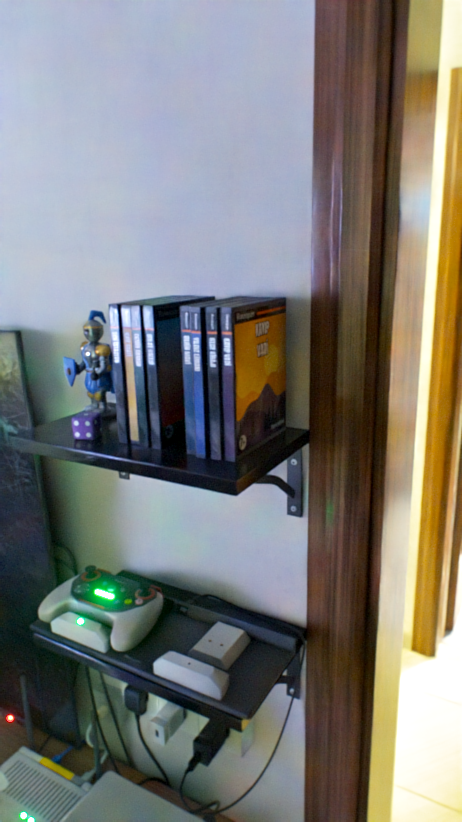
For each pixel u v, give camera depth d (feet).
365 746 2.786
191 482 2.074
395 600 2.853
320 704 2.821
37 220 3.016
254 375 2.201
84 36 2.609
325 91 2.125
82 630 2.631
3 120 2.967
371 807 2.923
